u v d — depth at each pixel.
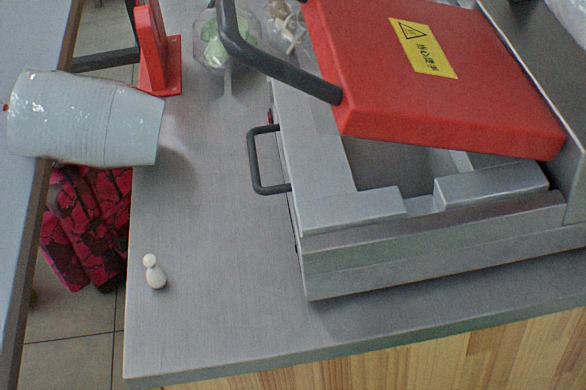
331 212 0.642
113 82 0.834
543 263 0.687
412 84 0.600
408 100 0.576
